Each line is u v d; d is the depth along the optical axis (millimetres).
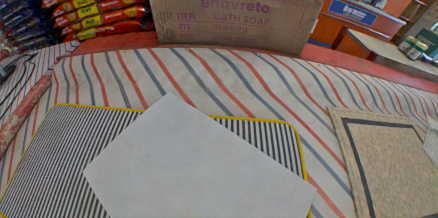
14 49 547
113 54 320
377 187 149
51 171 181
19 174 170
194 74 284
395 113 236
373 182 154
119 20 461
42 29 447
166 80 289
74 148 208
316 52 373
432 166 145
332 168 182
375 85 253
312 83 265
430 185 127
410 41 384
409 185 137
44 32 452
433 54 1226
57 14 404
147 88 286
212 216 158
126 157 202
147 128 230
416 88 253
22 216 131
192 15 274
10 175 169
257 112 248
